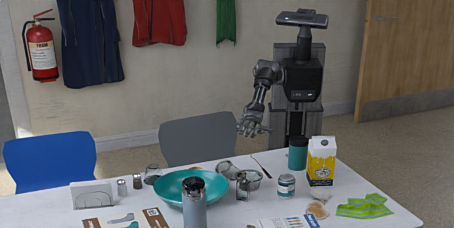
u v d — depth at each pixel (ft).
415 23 14.576
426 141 14.534
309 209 7.858
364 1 14.673
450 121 15.619
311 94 9.460
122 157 13.786
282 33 14.283
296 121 10.378
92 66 12.666
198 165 8.979
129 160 13.652
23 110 12.857
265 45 14.277
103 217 7.659
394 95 15.464
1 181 12.759
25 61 12.391
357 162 13.554
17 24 11.964
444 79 15.904
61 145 9.665
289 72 9.289
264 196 8.165
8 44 12.056
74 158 9.801
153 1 12.515
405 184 12.642
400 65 15.045
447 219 11.413
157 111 14.102
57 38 12.399
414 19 14.503
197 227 7.294
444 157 13.763
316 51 9.727
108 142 13.981
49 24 12.197
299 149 8.616
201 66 13.937
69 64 12.542
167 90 13.925
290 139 8.672
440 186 12.558
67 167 9.817
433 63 15.462
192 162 10.445
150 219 7.620
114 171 13.179
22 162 9.563
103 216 7.680
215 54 13.914
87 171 9.931
